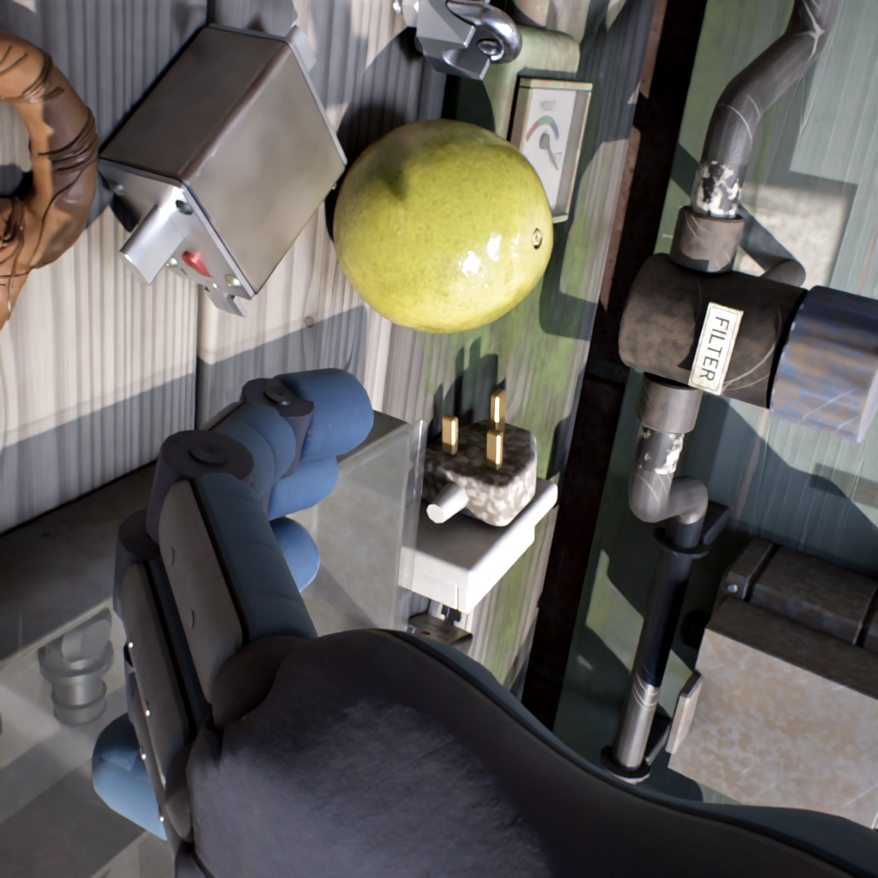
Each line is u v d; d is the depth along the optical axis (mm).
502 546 430
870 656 496
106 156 246
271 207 264
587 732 675
